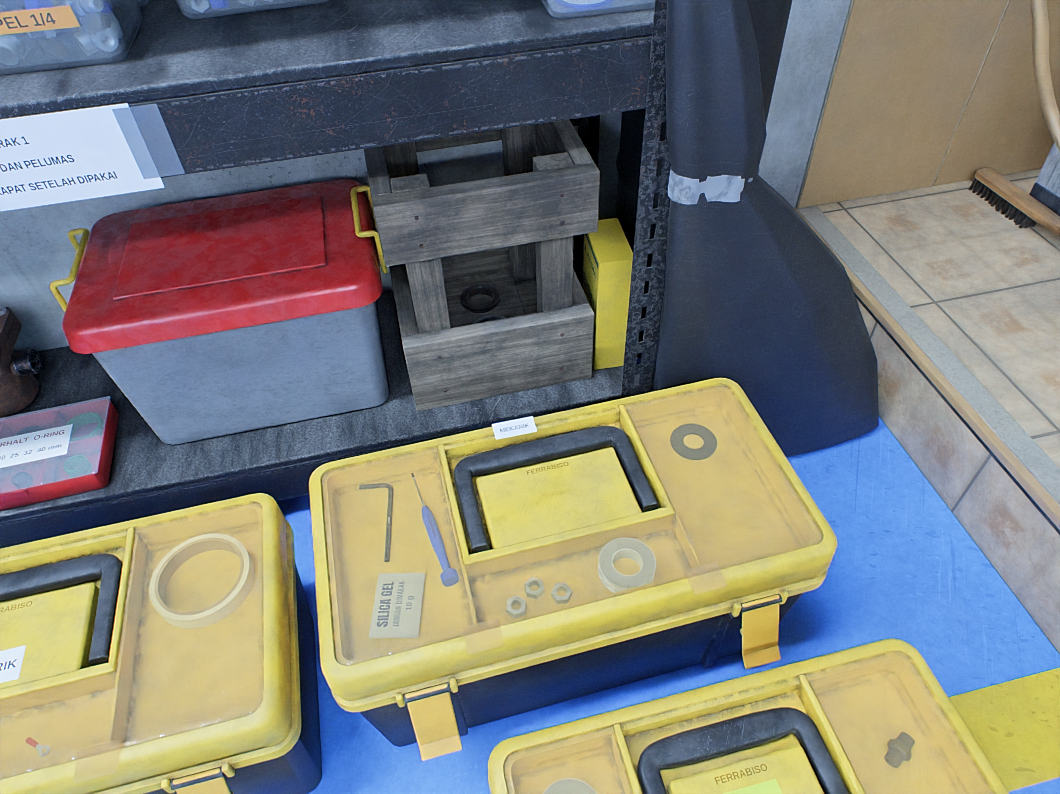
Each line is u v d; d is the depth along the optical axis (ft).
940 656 2.751
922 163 3.970
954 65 3.579
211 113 1.974
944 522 3.148
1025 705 2.618
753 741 1.997
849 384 3.124
